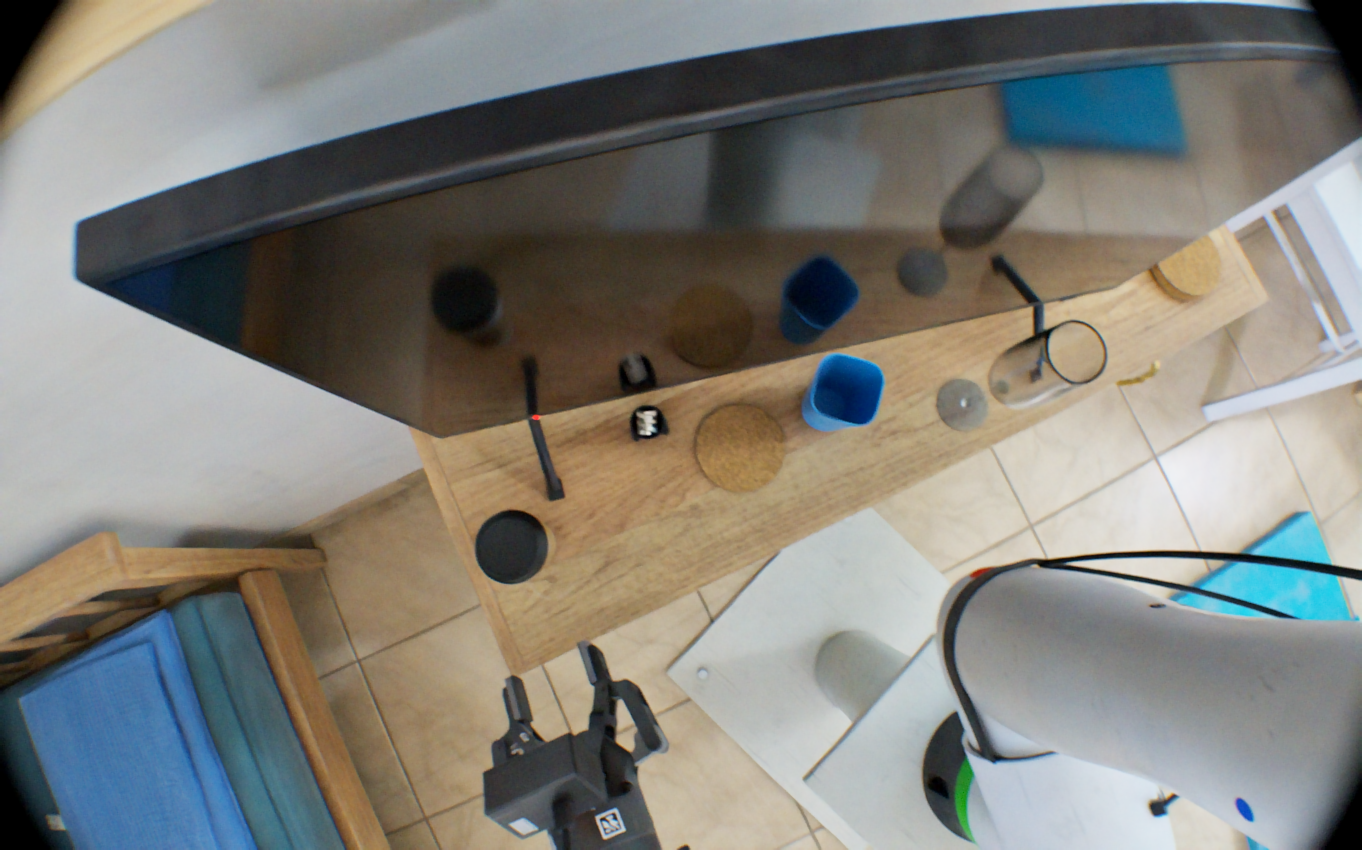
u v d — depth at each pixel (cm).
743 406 70.0
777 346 58.9
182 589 100.1
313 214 23.2
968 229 40.6
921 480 69.6
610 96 23.5
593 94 23.5
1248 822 22.0
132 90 29.3
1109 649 33.1
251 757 84.5
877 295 50.4
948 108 26.1
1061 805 44.8
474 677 125.2
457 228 26.8
